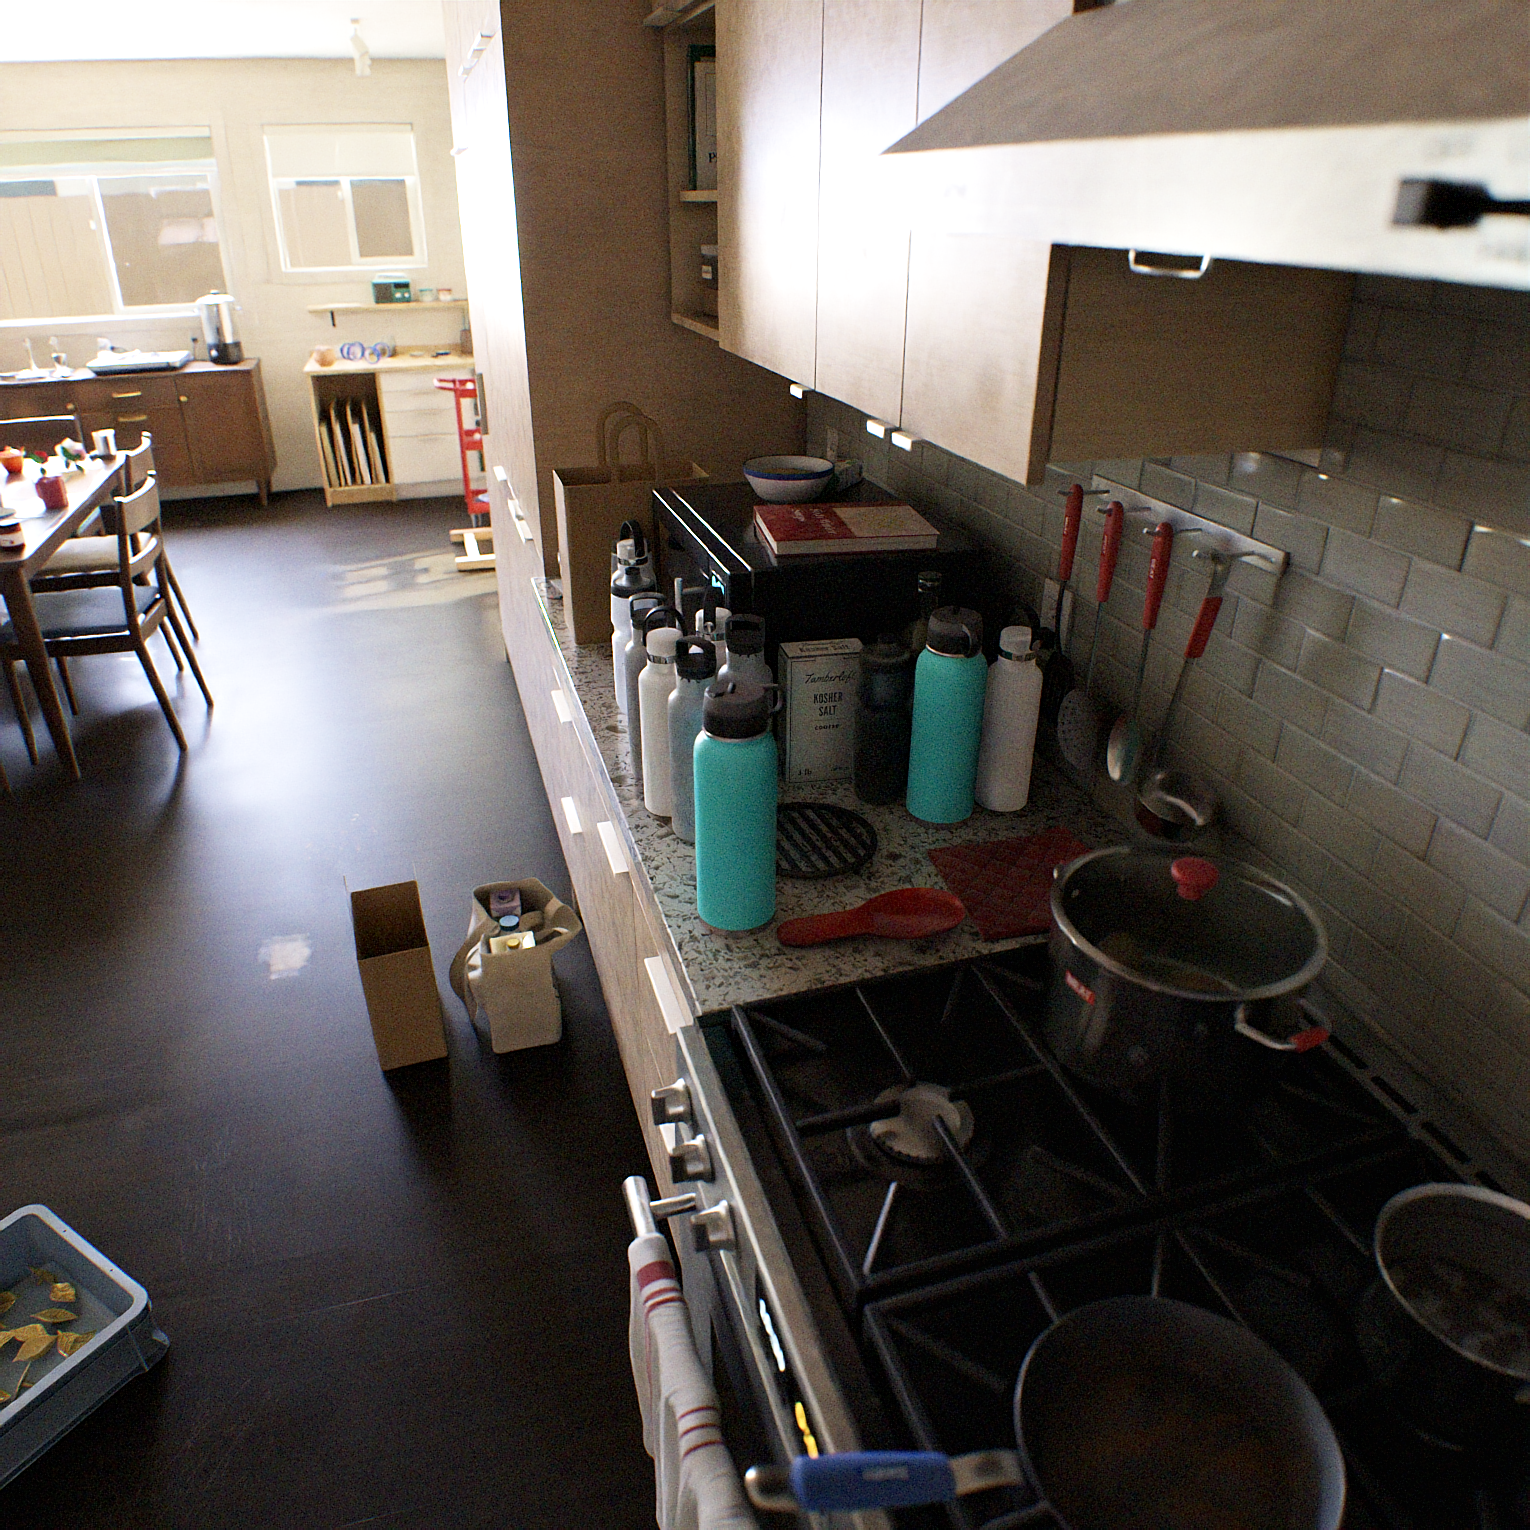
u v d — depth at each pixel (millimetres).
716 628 1457
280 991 2553
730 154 1647
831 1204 873
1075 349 925
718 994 1156
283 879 2974
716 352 2303
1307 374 1005
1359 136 398
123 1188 2027
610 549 1979
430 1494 1545
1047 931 1250
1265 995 883
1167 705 1335
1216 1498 659
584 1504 1538
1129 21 686
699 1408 901
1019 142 622
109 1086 2265
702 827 1194
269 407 6688
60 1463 1560
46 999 2510
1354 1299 771
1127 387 956
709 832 1188
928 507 1899
